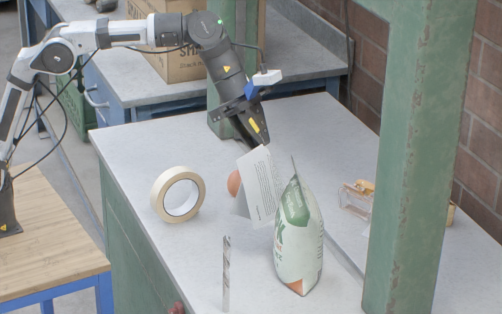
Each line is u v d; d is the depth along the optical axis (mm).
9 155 1697
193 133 2083
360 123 2126
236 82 1505
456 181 1978
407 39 1221
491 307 1536
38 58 1505
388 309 1441
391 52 1269
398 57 1254
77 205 3368
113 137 2069
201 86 2205
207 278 1614
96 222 2988
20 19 4199
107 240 2239
